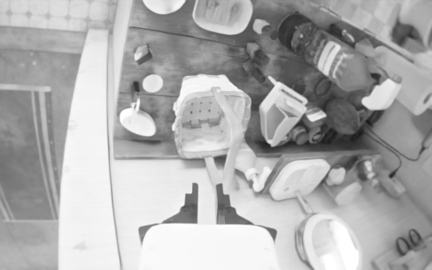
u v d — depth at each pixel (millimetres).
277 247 526
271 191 626
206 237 177
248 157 630
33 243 2081
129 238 439
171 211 523
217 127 664
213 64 581
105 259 372
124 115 549
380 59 629
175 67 552
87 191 465
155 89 565
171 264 149
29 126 1349
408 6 1707
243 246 170
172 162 643
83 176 490
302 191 660
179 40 514
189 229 186
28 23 1012
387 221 710
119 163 580
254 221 570
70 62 1228
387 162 1001
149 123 590
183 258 155
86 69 831
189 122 657
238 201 607
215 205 258
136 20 455
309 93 762
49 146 1493
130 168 579
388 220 716
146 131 600
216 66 588
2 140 1322
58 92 1304
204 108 652
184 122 654
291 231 576
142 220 481
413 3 1657
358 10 1659
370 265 545
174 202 544
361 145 1071
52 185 1707
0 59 1049
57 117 1397
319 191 734
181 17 483
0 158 1390
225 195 257
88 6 1088
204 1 473
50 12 1029
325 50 578
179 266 148
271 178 613
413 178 883
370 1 1638
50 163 1578
